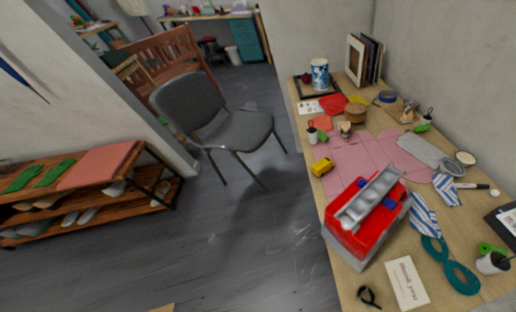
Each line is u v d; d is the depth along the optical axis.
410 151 0.735
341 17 1.143
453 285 0.425
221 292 1.076
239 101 2.595
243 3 3.171
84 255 1.211
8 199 0.968
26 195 0.983
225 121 1.448
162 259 1.196
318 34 1.172
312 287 1.094
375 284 0.438
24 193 0.990
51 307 1.026
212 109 1.389
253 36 3.259
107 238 1.287
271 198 1.513
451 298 0.420
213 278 1.124
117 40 3.084
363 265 0.393
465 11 0.630
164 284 1.102
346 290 0.430
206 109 1.345
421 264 0.468
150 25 3.141
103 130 1.189
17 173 1.085
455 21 0.672
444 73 0.770
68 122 1.102
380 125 0.877
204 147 1.216
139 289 1.085
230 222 1.370
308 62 1.275
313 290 1.084
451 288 0.433
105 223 1.361
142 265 1.172
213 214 1.414
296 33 1.132
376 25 1.186
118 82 1.103
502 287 0.435
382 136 0.815
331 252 0.487
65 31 0.887
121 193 1.232
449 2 0.677
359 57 1.087
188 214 1.413
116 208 1.367
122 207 1.373
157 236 1.297
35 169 1.099
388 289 0.431
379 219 0.380
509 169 0.612
